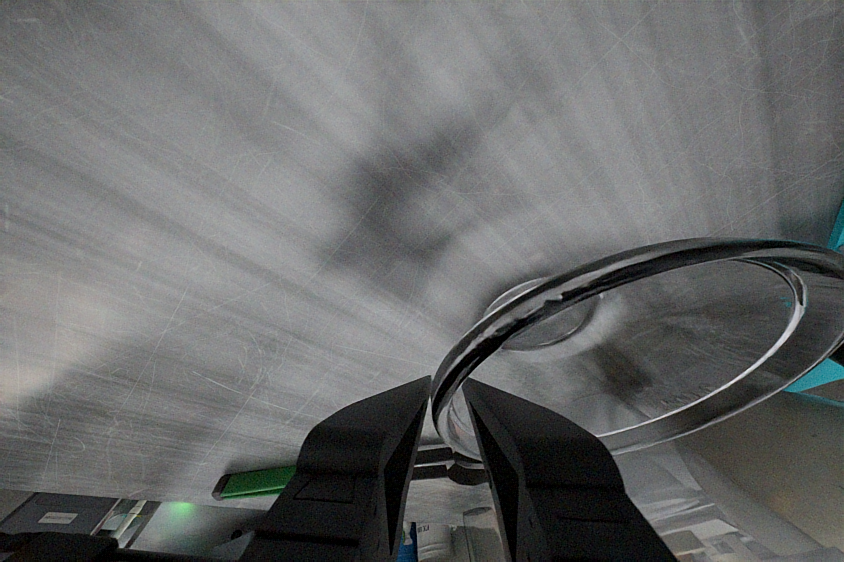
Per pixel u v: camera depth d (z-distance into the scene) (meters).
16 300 0.128
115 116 0.092
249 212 0.117
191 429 0.210
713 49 0.102
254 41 0.085
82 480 0.237
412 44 0.090
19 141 0.093
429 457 0.272
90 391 0.171
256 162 0.105
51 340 0.144
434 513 0.445
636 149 0.121
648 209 0.141
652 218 0.145
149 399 0.183
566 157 0.119
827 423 0.198
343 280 0.144
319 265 0.137
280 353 0.172
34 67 0.083
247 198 0.113
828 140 0.130
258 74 0.090
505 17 0.089
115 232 0.115
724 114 0.117
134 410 0.188
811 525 0.175
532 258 0.151
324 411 0.219
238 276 0.135
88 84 0.086
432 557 1.919
